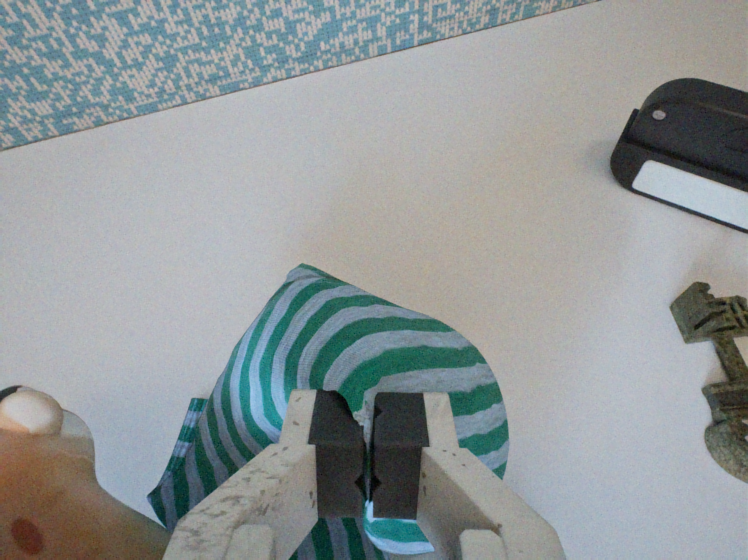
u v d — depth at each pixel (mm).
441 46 307
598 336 211
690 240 231
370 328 115
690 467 185
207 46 271
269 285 233
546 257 231
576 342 211
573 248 233
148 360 218
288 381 116
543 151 262
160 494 175
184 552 67
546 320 216
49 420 126
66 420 136
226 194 261
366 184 258
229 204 258
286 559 87
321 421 92
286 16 270
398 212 249
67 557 109
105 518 122
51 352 223
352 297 130
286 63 294
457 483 79
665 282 221
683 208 237
